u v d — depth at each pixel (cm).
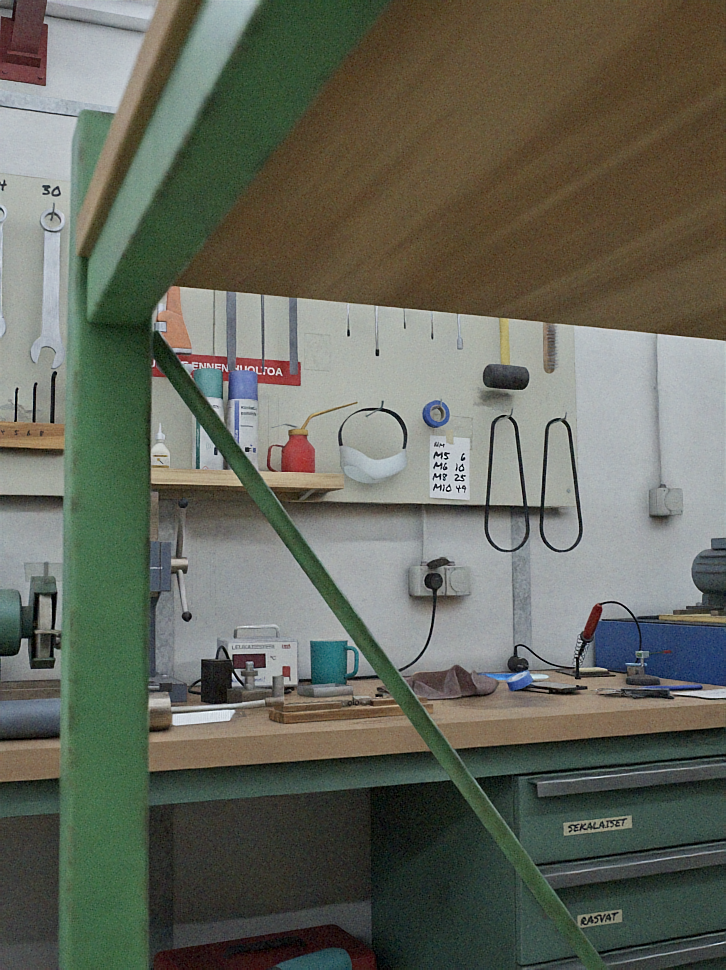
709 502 279.6
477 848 182.2
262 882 225.6
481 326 252.1
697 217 41.2
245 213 40.5
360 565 240.3
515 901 170.1
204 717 163.3
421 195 38.8
